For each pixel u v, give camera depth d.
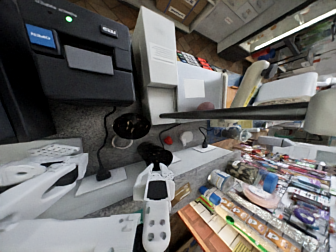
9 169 0.173
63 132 0.262
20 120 0.159
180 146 0.487
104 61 0.176
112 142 0.319
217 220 0.951
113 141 0.321
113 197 0.220
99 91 0.184
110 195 0.226
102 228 0.081
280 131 5.267
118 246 0.070
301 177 1.362
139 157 0.384
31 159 0.205
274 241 0.727
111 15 0.962
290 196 1.179
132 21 1.059
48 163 0.205
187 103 0.334
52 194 0.148
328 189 1.181
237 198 1.076
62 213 0.187
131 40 0.309
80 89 0.170
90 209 0.193
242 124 0.797
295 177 1.504
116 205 0.187
